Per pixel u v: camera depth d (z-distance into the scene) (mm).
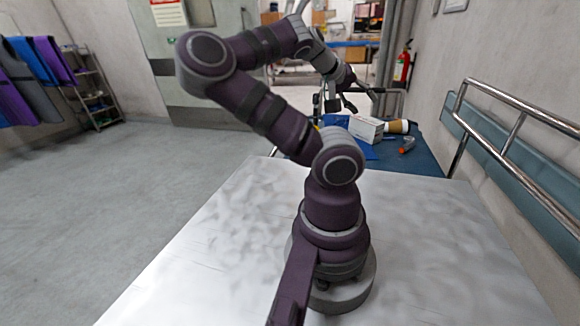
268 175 677
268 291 375
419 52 1637
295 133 236
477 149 754
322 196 280
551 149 503
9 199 1871
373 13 5883
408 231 471
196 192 1844
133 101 3283
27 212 1717
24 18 2538
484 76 789
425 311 339
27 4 2551
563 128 366
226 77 220
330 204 273
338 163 245
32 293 1159
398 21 1959
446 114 1024
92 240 1449
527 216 526
